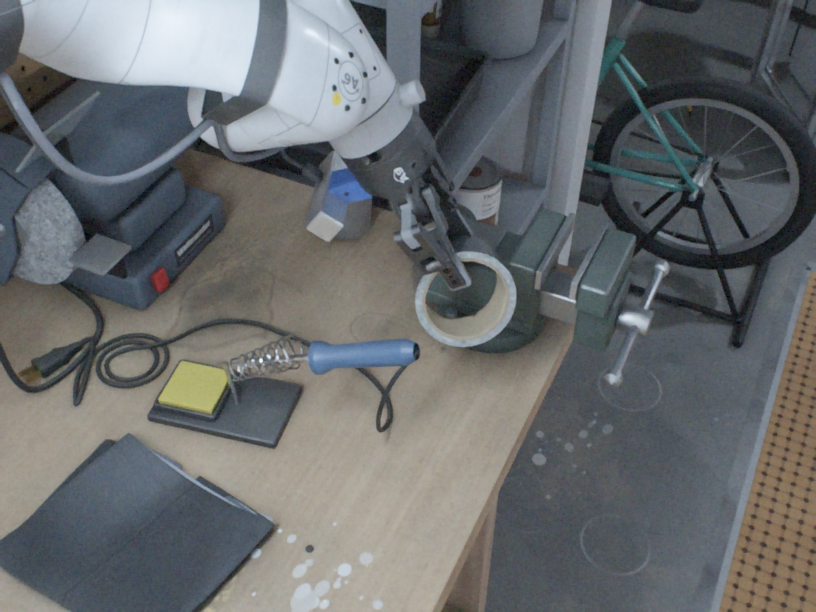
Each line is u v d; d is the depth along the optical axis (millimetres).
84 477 946
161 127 1077
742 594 1894
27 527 908
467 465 984
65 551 895
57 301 1140
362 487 964
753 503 2037
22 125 570
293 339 1099
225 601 879
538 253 1017
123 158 1034
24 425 1014
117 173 1029
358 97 707
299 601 879
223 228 1236
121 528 917
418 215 861
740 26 3417
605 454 2124
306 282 1169
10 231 984
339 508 947
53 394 1043
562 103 1952
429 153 848
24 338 1099
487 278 1052
